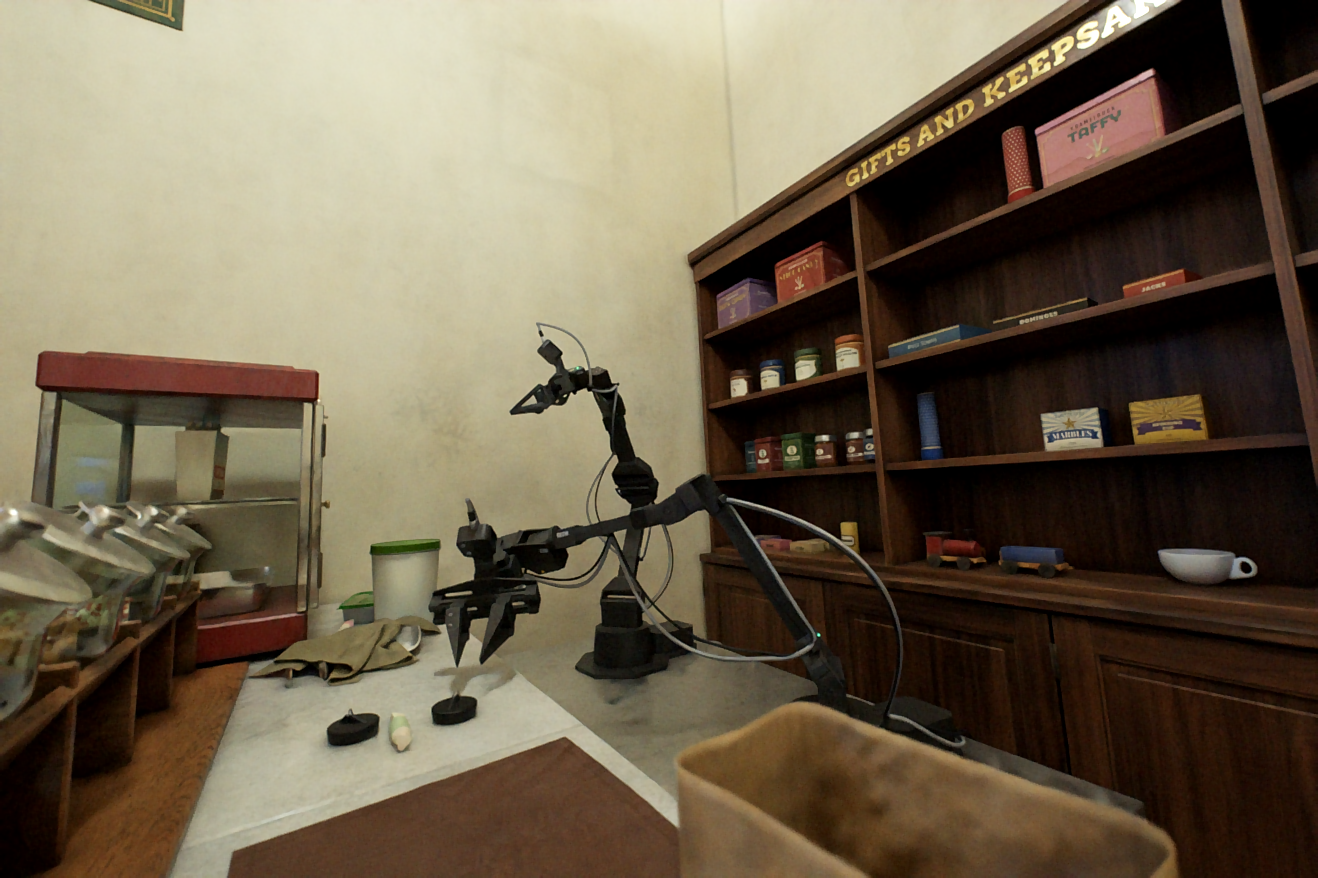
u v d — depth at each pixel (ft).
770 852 0.503
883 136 4.588
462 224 5.408
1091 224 4.049
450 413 5.107
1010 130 3.944
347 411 4.630
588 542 5.729
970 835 0.588
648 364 6.463
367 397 4.730
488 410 5.313
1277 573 3.225
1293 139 3.133
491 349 5.409
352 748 1.752
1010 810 0.557
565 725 1.851
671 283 6.824
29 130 3.764
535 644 5.275
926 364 4.632
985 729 3.727
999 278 4.586
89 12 4.023
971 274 4.783
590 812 1.337
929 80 5.265
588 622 5.613
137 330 3.944
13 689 1.168
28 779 1.163
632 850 1.188
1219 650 2.778
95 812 1.375
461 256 5.360
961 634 3.900
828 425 6.068
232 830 1.338
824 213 5.678
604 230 6.357
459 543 2.353
